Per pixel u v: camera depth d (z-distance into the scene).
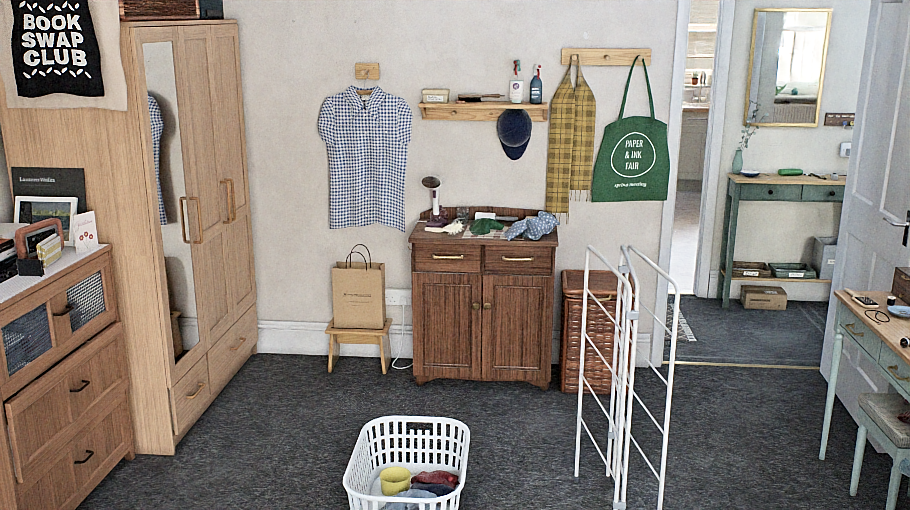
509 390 4.256
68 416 3.039
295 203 4.469
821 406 4.093
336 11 4.164
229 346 4.209
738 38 5.184
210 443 3.723
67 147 3.264
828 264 5.304
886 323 3.056
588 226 4.364
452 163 4.332
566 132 4.178
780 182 5.152
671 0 4.011
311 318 4.653
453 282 4.092
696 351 4.755
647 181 4.219
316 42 4.216
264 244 4.552
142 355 3.496
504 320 4.134
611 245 4.382
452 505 2.921
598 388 4.200
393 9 4.137
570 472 3.498
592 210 4.338
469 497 3.315
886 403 3.142
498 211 4.368
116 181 3.286
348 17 4.167
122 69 3.078
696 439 3.772
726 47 5.187
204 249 3.867
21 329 2.778
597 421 3.936
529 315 4.114
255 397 4.169
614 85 4.148
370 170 4.289
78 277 3.107
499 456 3.622
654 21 4.046
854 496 3.331
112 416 3.409
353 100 4.170
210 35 3.847
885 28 3.751
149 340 3.473
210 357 3.959
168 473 3.480
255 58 4.267
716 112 5.309
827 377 4.345
